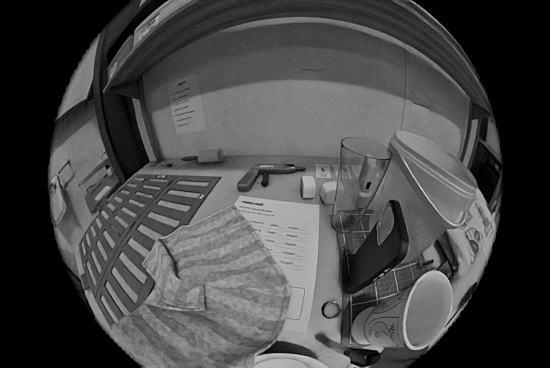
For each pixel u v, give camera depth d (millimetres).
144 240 236
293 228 285
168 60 384
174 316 92
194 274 164
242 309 149
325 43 325
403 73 294
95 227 207
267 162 539
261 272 197
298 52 366
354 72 367
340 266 201
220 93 490
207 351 60
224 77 449
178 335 60
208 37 336
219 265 207
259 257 230
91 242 143
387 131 461
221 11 169
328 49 338
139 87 405
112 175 750
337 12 174
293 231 279
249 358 58
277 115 520
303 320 134
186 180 465
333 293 164
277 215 319
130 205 344
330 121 499
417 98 327
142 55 198
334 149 561
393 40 218
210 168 534
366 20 164
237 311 146
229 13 190
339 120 489
